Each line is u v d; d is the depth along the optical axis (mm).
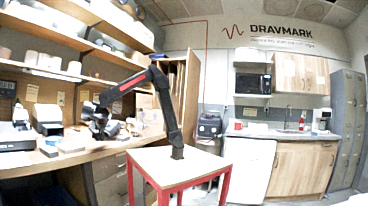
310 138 1157
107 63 1382
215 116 2127
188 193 1657
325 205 868
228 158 1413
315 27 1602
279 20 1843
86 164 526
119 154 738
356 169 893
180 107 1705
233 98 2056
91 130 752
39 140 461
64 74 710
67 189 670
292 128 1721
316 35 1599
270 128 1839
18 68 417
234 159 1431
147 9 2135
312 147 1165
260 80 1599
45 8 582
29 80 586
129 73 1743
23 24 369
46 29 525
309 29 1645
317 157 1124
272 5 1627
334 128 1317
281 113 1804
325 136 1084
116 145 716
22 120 361
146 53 1793
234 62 1854
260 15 1956
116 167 708
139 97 1471
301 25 1700
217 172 573
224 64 2128
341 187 974
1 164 134
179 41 2404
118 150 705
